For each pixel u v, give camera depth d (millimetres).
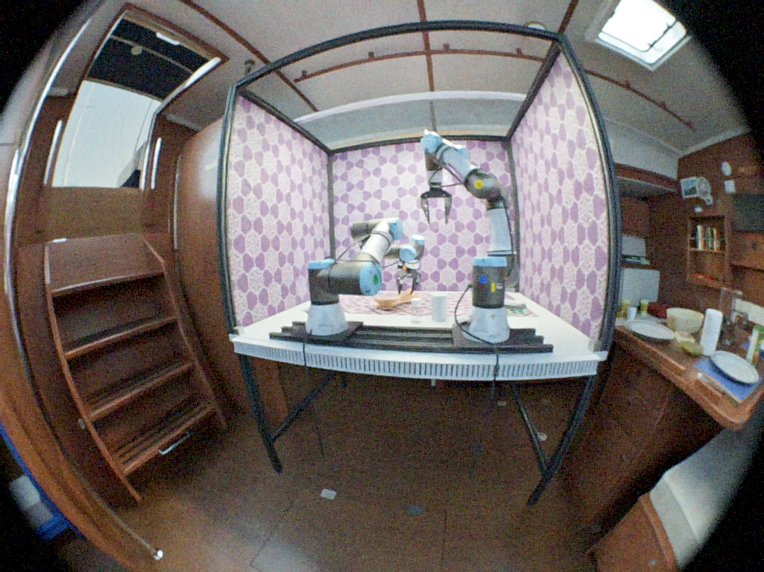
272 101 1176
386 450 1053
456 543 501
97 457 376
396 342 604
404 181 1352
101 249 694
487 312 544
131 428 630
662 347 332
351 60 891
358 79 1070
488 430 1102
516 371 478
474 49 698
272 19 497
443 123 1395
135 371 775
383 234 719
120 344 734
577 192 546
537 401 1256
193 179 1097
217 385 1256
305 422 1279
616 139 959
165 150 1012
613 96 623
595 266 499
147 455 543
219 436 1053
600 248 466
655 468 243
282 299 1061
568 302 674
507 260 601
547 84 498
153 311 980
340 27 630
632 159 974
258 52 692
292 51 753
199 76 700
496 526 530
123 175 1262
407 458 987
